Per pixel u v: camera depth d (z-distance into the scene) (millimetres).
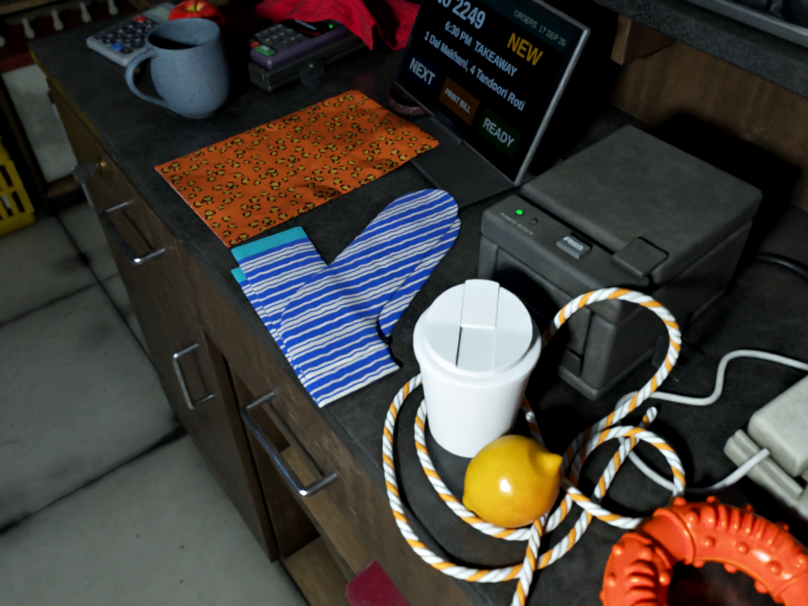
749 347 653
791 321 674
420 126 902
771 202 798
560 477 545
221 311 807
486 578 501
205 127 917
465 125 808
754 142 802
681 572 509
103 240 2198
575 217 587
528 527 534
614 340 554
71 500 1589
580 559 517
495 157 773
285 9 1110
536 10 722
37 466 1650
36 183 2195
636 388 622
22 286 2062
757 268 725
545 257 564
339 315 674
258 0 1180
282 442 1175
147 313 1308
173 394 1512
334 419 608
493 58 770
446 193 804
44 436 1706
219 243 761
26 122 2126
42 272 2102
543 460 506
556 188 611
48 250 2169
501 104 764
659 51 851
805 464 513
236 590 1446
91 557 1497
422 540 553
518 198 609
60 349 1895
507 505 497
